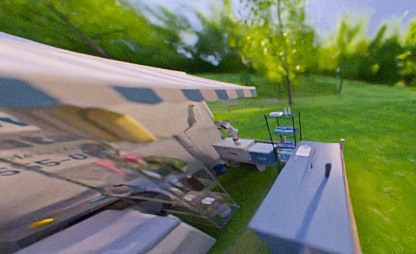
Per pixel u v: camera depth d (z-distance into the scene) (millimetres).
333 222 796
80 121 914
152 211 1796
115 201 1671
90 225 1247
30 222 1451
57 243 1157
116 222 1242
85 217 1545
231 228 1796
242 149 2474
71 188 1543
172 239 1192
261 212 869
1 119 1320
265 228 774
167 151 2096
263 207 903
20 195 1400
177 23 33934
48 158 1445
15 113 1000
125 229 1177
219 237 1708
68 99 722
